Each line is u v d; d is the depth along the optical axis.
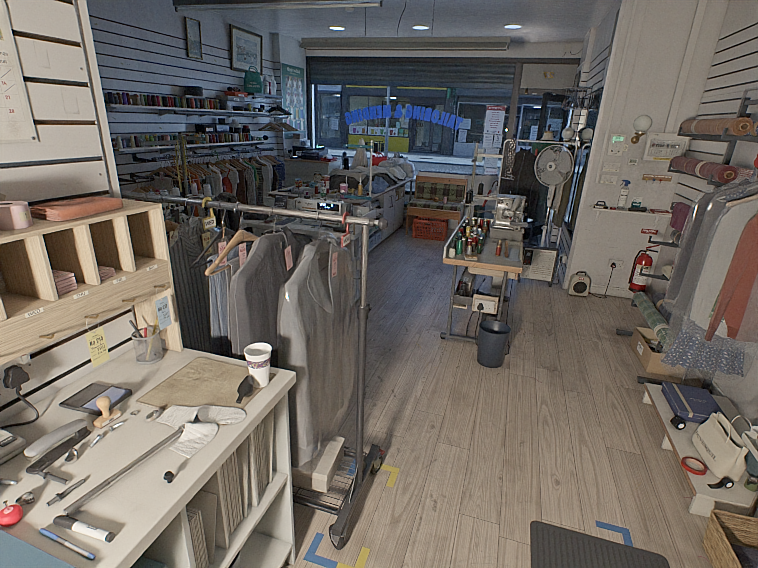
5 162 1.043
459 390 2.881
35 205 1.124
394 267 5.222
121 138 4.325
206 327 1.863
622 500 2.084
